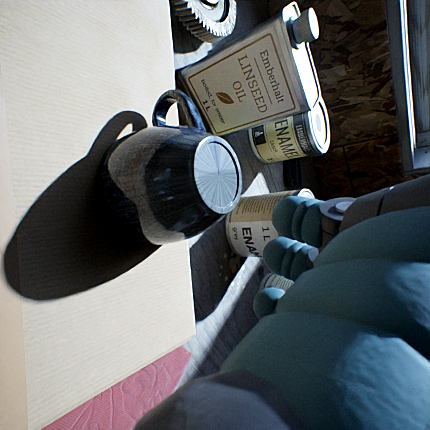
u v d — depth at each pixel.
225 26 0.403
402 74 0.572
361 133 0.691
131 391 0.294
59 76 0.122
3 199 0.102
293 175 0.638
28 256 0.107
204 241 0.404
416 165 0.683
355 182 0.777
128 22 0.153
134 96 0.153
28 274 0.107
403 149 0.654
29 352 0.106
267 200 0.415
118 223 0.130
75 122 0.126
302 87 0.312
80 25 0.131
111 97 0.141
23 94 0.110
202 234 0.402
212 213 0.119
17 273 0.104
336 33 0.596
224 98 0.368
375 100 0.633
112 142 0.140
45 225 0.113
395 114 0.630
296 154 0.501
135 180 0.115
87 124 0.130
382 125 0.657
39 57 0.116
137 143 0.120
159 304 0.157
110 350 0.131
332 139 0.737
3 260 0.101
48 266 0.113
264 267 0.540
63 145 0.121
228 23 0.410
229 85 0.351
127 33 0.152
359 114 0.667
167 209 0.115
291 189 0.665
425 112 0.688
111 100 0.141
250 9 0.556
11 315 0.102
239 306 0.465
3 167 0.103
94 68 0.135
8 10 0.109
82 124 0.128
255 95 0.345
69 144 0.123
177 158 0.111
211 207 0.117
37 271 0.109
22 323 0.104
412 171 0.680
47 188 0.114
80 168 0.126
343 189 0.809
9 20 0.109
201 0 0.370
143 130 0.129
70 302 0.118
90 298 0.125
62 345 0.115
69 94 0.125
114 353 0.133
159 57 0.170
